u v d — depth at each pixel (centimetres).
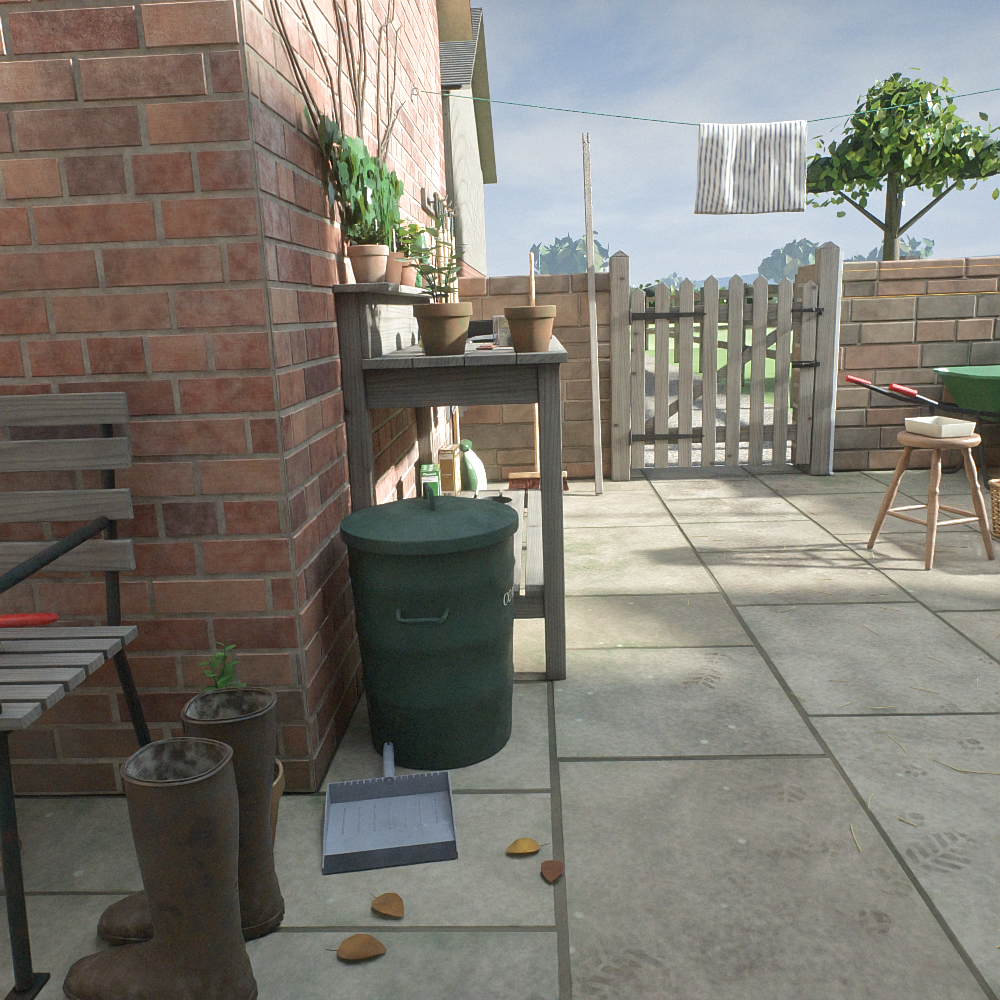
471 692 176.1
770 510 389.0
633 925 132.2
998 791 163.7
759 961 124.0
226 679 145.5
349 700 203.6
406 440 303.1
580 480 472.7
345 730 198.4
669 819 159.0
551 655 218.2
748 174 342.1
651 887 140.6
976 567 297.6
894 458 466.6
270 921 132.6
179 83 142.7
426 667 172.2
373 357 207.3
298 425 166.3
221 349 152.6
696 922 132.3
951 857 145.0
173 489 158.9
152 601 164.3
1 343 153.8
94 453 147.5
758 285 439.0
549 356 199.2
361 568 173.1
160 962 114.8
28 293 152.0
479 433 472.8
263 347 152.1
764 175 341.8
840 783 168.5
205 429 155.9
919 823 154.7
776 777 171.5
